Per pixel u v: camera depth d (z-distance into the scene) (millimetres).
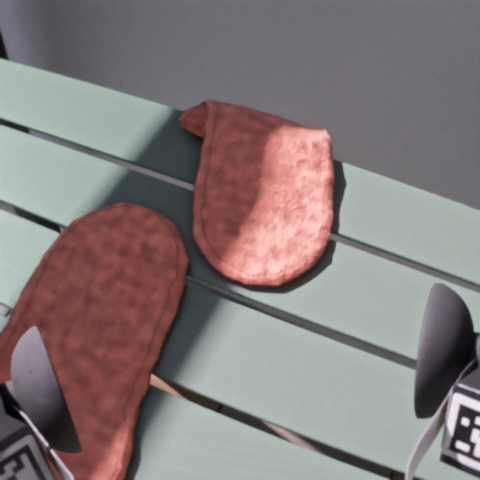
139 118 375
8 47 798
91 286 299
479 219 338
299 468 257
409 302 306
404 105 589
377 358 288
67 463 248
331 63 591
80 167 351
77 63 761
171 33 654
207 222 324
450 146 599
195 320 297
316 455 261
